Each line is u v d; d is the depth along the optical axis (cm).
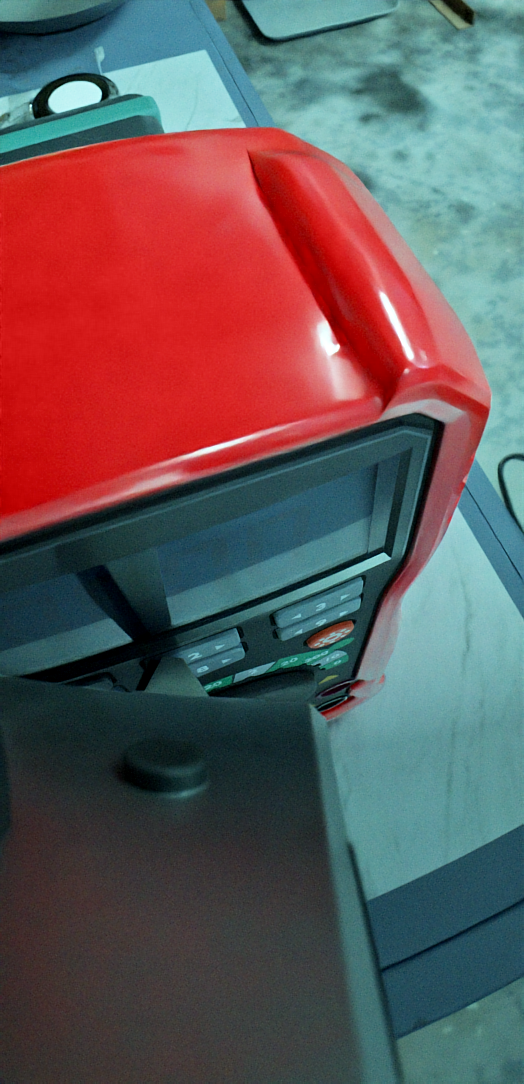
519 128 174.3
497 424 113.9
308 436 6.8
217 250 8.3
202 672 10.3
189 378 6.9
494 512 22.6
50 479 6.1
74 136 26.4
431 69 193.7
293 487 7.5
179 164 9.5
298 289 8.0
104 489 6.1
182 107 40.2
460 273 140.3
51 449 6.3
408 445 8.0
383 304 7.6
